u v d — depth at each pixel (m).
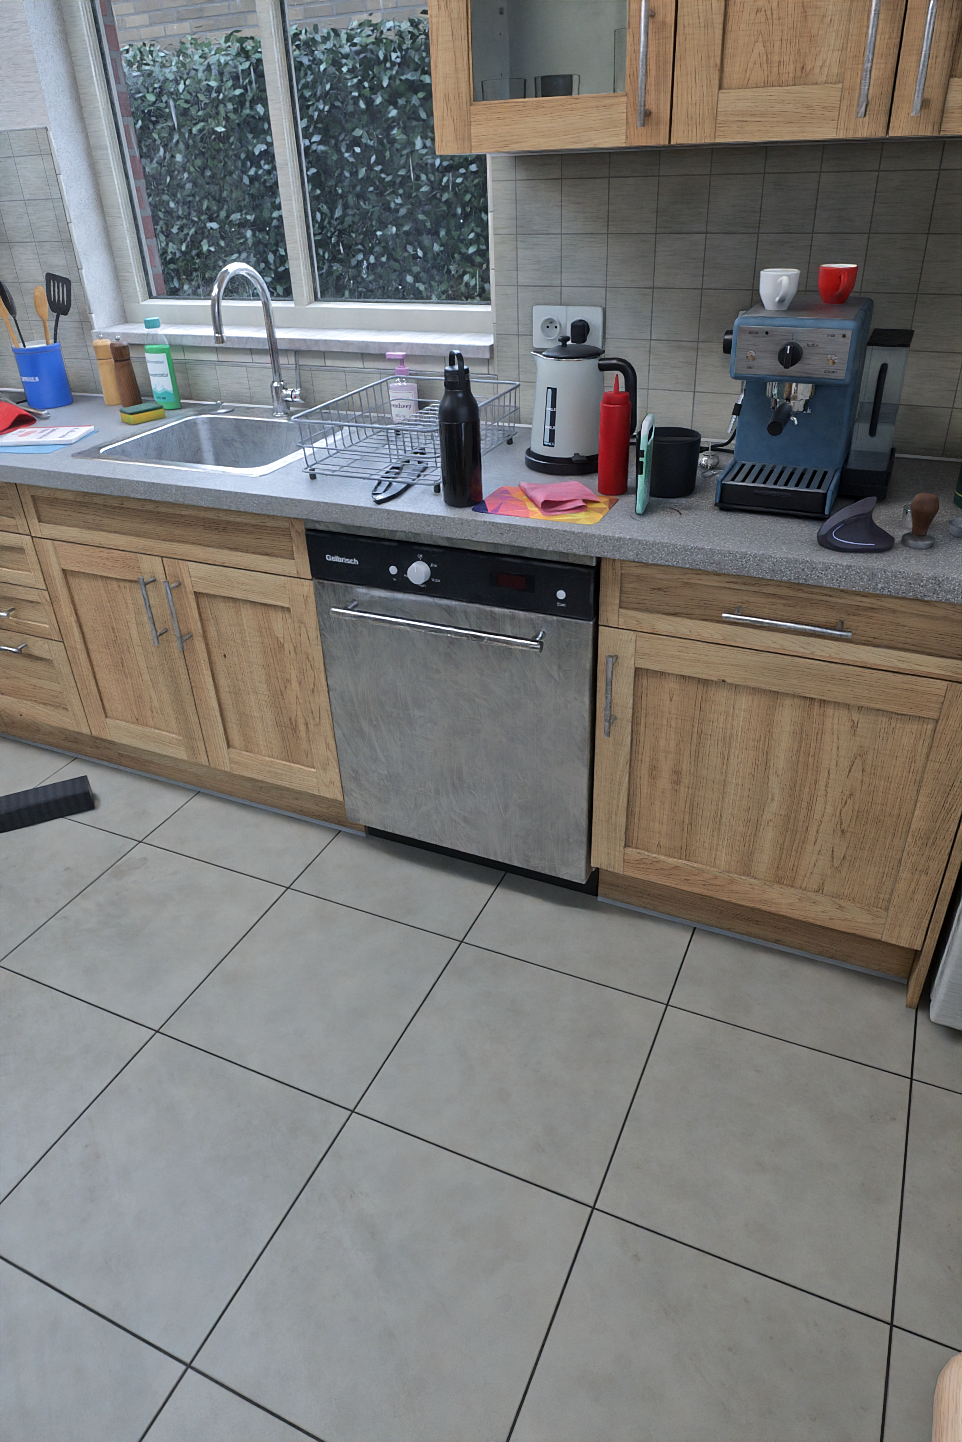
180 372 2.460
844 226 1.676
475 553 1.668
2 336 2.661
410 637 1.826
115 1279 1.393
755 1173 1.503
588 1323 1.317
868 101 1.310
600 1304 1.339
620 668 1.673
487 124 1.546
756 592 1.503
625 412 1.606
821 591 1.449
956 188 1.578
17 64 2.219
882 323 1.727
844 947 1.851
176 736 2.314
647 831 1.843
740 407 1.522
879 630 1.449
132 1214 1.481
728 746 1.668
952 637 1.407
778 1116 1.590
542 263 1.933
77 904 2.121
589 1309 1.334
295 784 2.212
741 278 1.790
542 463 1.803
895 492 1.644
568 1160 1.536
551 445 1.788
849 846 1.665
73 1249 1.435
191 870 2.210
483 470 1.847
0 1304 1.365
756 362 1.456
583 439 1.775
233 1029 1.797
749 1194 1.473
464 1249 1.416
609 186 1.806
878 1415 1.203
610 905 2.055
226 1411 1.237
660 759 1.744
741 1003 1.805
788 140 1.397
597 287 1.910
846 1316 1.310
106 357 2.446
